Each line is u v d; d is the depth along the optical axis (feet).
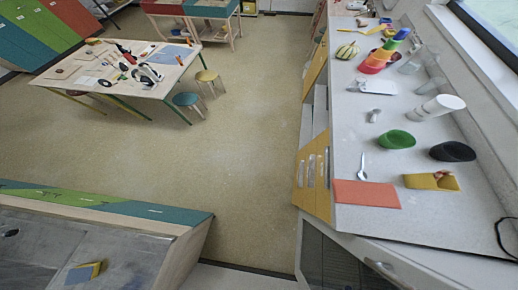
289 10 9.994
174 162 4.798
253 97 6.267
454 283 0.857
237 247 3.657
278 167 4.696
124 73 4.082
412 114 2.180
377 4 5.213
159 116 5.769
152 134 5.348
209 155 4.918
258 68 7.269
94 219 2.221
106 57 4.528
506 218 1.572
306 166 3.267
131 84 3.898
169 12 6.427
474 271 1.075
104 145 5.128
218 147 5.068
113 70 4.202
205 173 4.608
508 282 0.969
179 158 4.868
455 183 1.467
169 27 9.453
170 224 2.476
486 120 1.933
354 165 1.879
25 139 5.266
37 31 6.685
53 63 7.448
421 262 1.101
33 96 6.359
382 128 2.164
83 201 3.087
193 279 2.784
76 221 2.007
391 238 1.487
